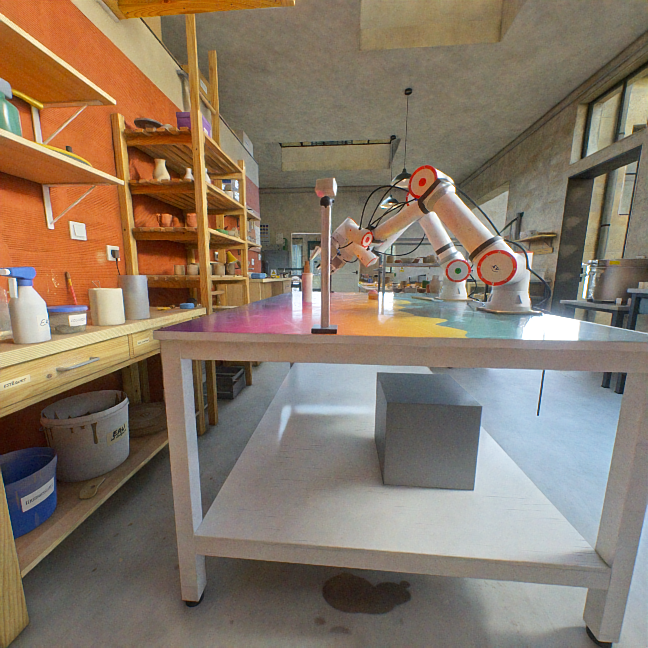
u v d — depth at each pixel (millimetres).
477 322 839
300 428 1325
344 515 845
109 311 1033
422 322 833
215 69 2498
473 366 645
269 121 4379
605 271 2545
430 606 822
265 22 2668
